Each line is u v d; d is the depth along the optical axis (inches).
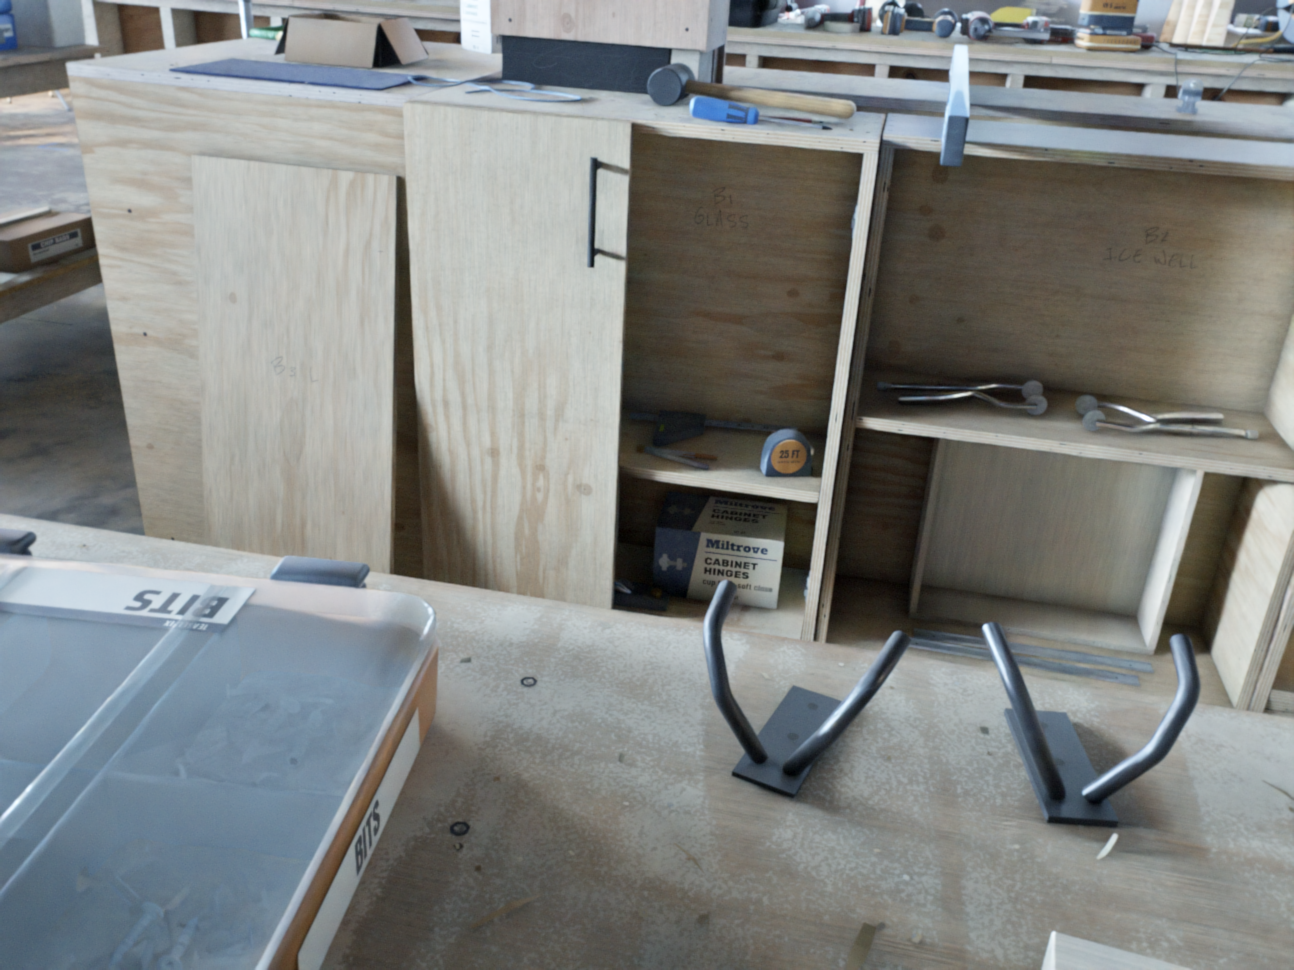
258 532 79.82
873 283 67.88
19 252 133.72
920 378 78.85
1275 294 73.38
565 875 14.43
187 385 81.45
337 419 76.29
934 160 74.28
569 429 74.26
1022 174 73.55
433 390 75.10
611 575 78.30
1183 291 74.40
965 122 54.82
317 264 73.58
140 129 73.97
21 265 134.30
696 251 79.00
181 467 84.57
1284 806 16.38
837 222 76.23
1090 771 16.63
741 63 149.16
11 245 132.42
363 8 149.65
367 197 71.72
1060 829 15.69
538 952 13.35
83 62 73.77
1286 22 143.11
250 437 77.91
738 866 14.74
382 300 73.39
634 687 18.07
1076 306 76.10
